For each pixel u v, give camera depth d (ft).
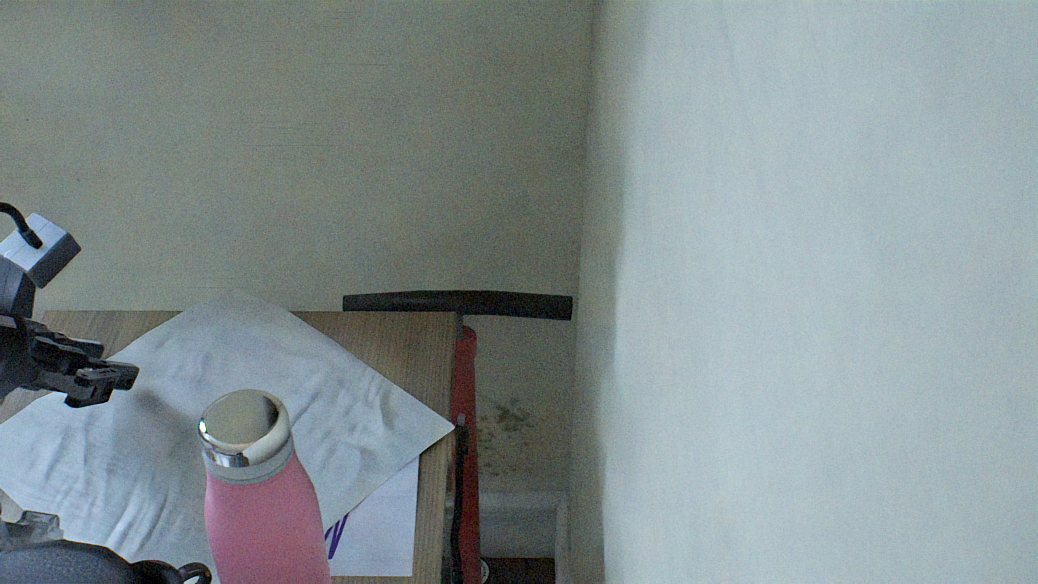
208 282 4.800
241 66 4.138
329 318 3.614
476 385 5.185
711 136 1.494
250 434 2.290
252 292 4.834
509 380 5.163
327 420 3.289
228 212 4.563
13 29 4.048
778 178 1.106
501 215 4.565
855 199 0.852
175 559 2.944
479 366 5.107
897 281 0.757
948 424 0.666
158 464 3.173
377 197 4.511
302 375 3.425
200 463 3.169
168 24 4.032
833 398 0.909
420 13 3.999
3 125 4.306
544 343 5.014
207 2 3.977
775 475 1.114
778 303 1.104
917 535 0.717
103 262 4.733
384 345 3.525
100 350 3.334
